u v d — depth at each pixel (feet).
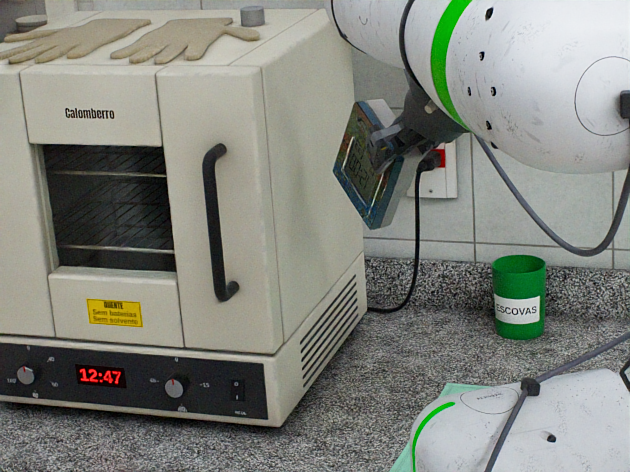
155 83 5.386
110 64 5.571
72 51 5.764
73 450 5.777
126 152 6.048
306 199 5.893
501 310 6.482
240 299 5.575
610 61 2.787
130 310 5.762
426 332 6.648
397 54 3.792
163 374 5.809
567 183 6.542
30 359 6.008
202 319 5.664
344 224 6.401
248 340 5.626
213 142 5.382
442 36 3.185
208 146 5.394
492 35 2.924
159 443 5.781
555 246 6.665
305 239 5.904
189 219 5.529
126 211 6.338
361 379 6.215
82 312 5.845
